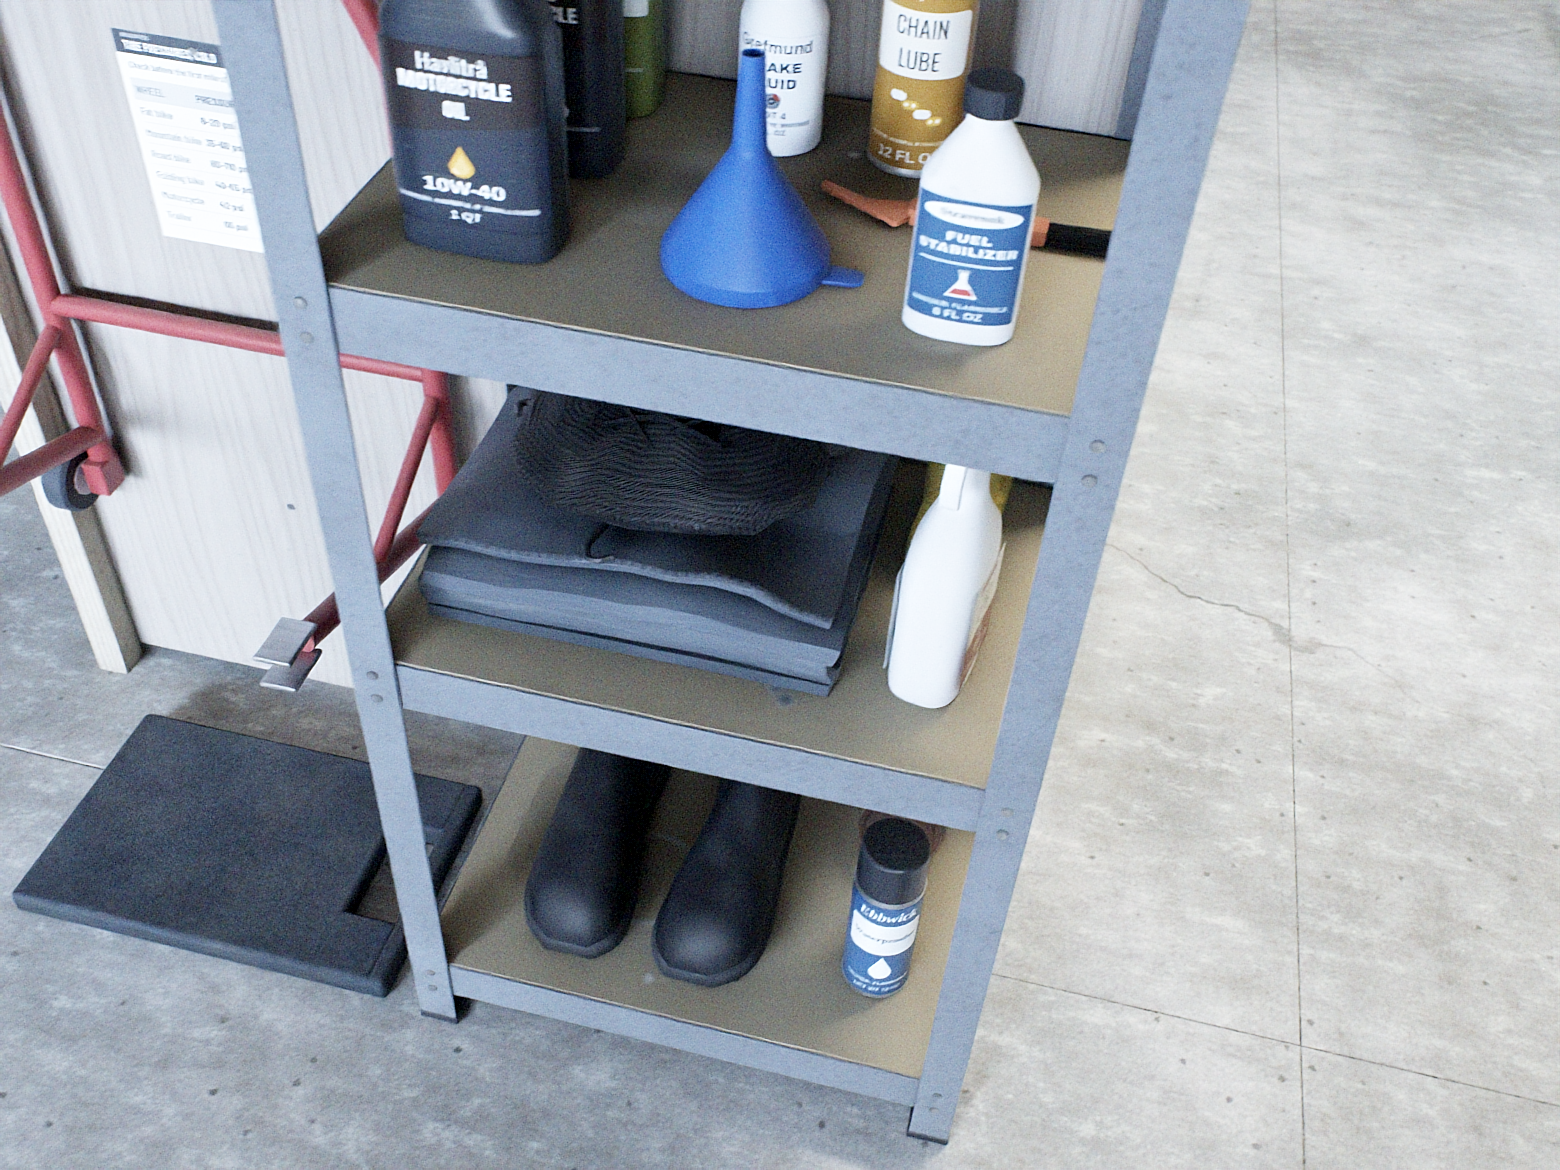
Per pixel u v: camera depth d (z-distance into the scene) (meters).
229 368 1.514
